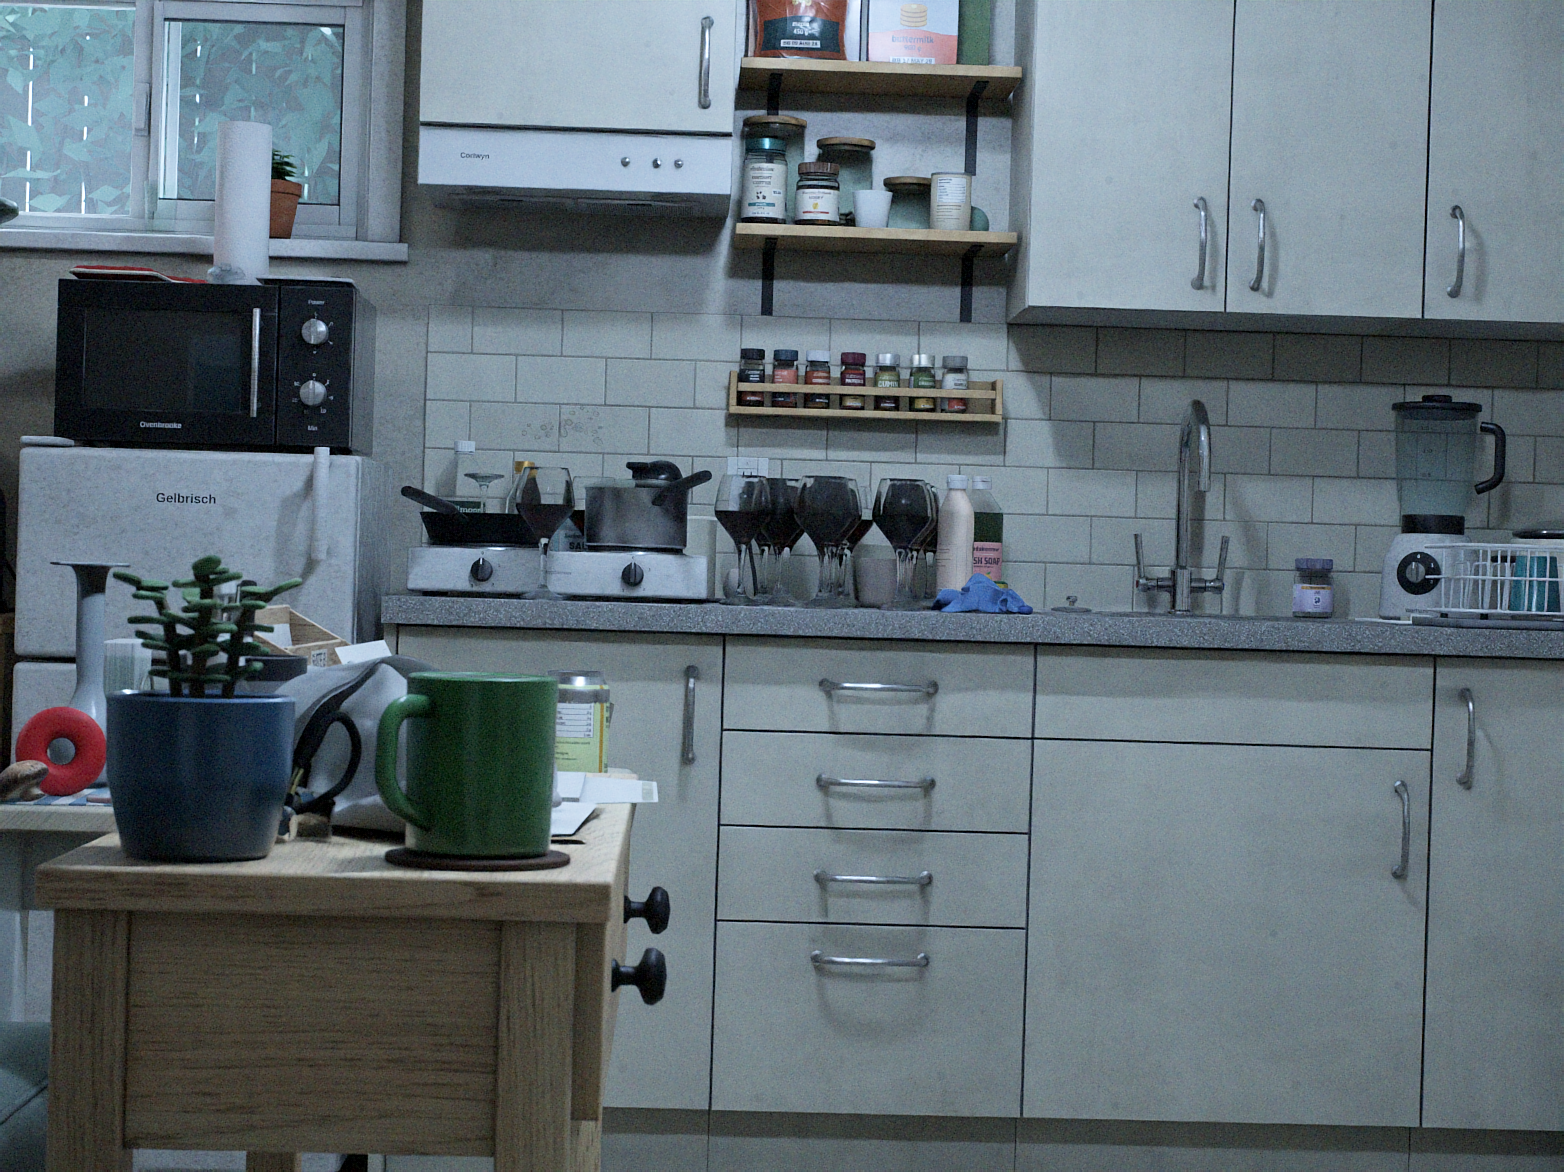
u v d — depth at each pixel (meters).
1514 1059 4.350
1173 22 4.586
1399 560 4.746
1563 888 4.351
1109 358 4.902
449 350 4.866
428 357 4.865
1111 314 4.677
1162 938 4.332
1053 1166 4.394
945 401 4.845
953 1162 4.390
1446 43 4.600
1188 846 4.333
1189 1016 4.334
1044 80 4.580
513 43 4.553
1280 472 4.912
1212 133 4.589
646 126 4.560
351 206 4.948
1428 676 4.343
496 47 4.552
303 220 4.946
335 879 1.475
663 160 4.581
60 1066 1.491
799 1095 4.316
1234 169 4.590
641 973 1.693
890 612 4.276
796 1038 4.316
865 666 4.316
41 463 4.262
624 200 4.680
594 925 1.540
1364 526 4.918
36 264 4.850
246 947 1.502
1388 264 4.599
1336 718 4.339
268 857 1.544
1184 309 4.589
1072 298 4.583
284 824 1.612
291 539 4.275
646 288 4.883
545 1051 1.499
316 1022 1.503
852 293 4.894
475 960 1.506
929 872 4.321
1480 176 4.603
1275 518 4.913
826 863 4.316
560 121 4.556
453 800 1.514
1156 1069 4.333
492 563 4.380
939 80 4.730
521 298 4.877
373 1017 1.504
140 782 1.499
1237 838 4.335
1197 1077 4.335
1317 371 4.913
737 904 4.312
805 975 4.316
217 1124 1.502
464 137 4.571
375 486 4.548
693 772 4.309
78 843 2.524
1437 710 4.344
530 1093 1.499
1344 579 4.917
